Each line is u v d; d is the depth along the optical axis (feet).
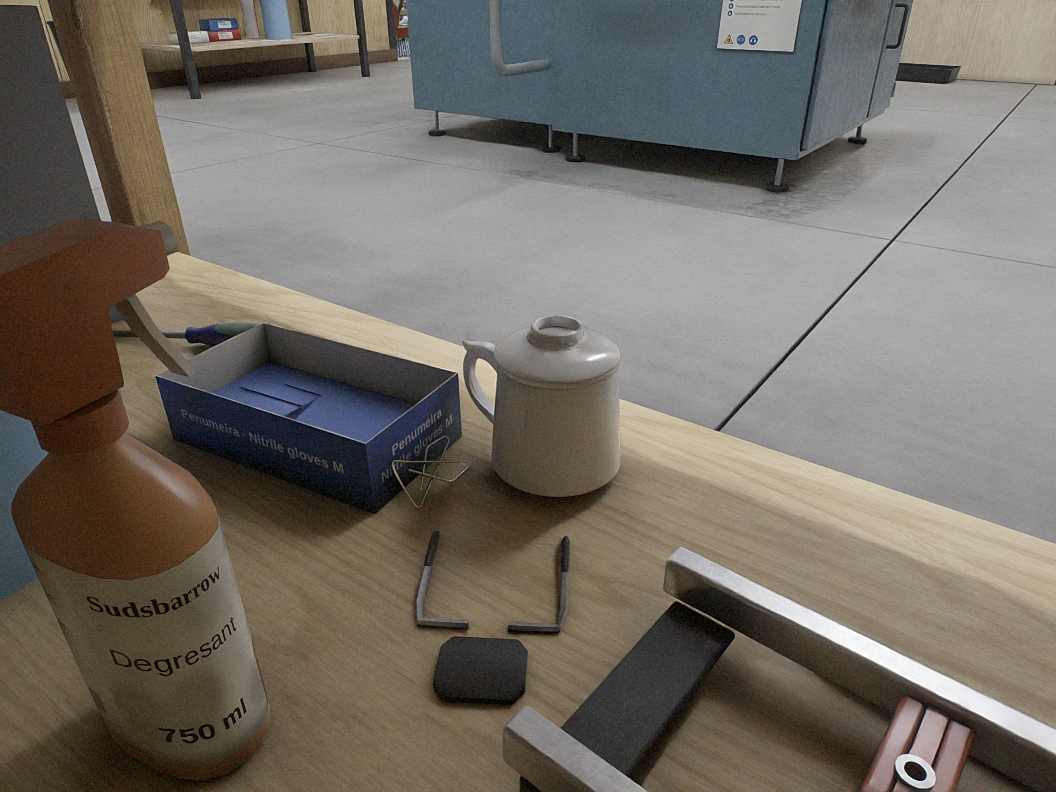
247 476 1.876
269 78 15.072
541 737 1.060
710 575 1.355
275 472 1.859
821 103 6.537
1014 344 4.037
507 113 8.540
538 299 4.626
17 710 1.276
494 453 1.809
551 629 1.418
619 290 4.755
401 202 6.650
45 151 2.375
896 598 1.500
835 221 6.089
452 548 1.636
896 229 5.890
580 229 5.916
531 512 1.746
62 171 2.434
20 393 0.834
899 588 1.524
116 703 1.102
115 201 3.364
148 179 3.333
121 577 0.936
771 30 6.285
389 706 1.281
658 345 4.040
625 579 1.550
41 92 2.320
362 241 5.663
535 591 1.520
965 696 1.125
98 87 3.058
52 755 1.202
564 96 7.722
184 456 1.955
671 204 6.563
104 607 0.970
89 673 1.098
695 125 7.023
